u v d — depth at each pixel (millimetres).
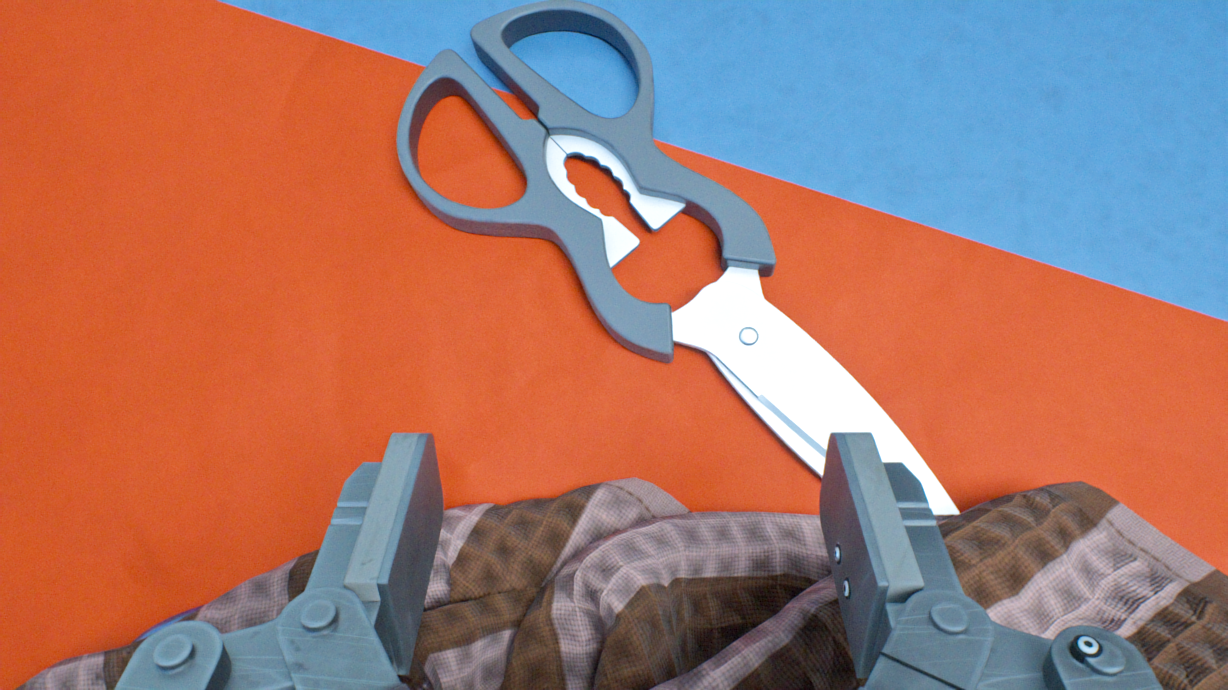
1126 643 122
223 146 280
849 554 150
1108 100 260
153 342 262
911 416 238
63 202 278
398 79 281
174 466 251
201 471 249
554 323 254
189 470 250
